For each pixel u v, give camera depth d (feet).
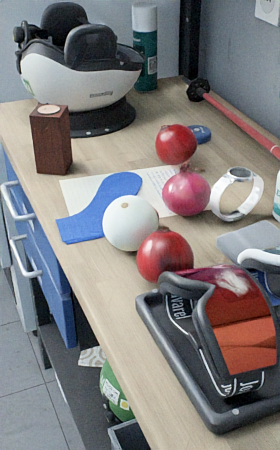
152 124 4.177
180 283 2.183
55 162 3.533
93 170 3.629
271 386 2.211
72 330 3.683
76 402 4.870
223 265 2.344
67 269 2.863
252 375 2.077
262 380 2.102
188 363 2.307
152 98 4.569
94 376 5.097
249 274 2.251
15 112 4.361
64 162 3.537
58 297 3.601
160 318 2.517
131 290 2.698
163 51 5.034
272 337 2.097
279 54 3.853
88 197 3.365
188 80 4.572
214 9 4.493
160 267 2.555
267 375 2.255
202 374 2.261
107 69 3.787
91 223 3.120
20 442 5.257
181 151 3.517
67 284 3.469
